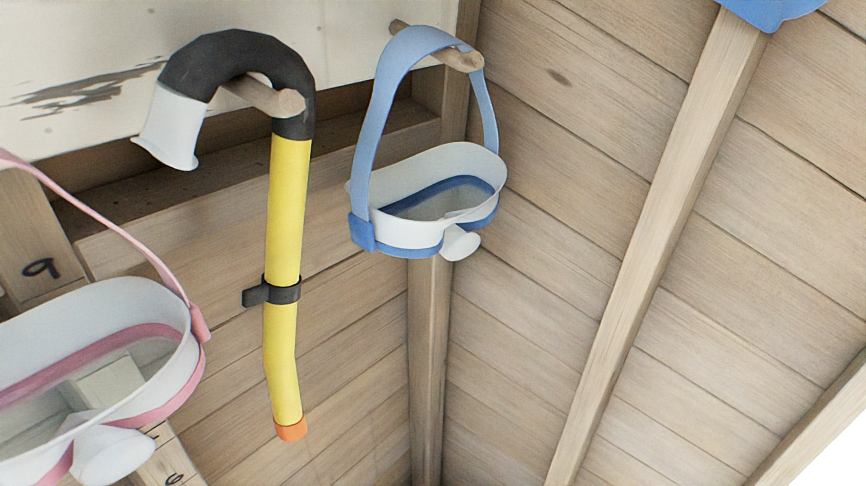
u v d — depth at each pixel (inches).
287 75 11.69
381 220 16.85
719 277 23.74
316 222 20.19
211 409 19.87
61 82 9.06
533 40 20.06
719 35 16.22
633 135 21.10
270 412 23.26
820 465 72.30
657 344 27.26
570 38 19.59
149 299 11.84
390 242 17.45
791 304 23.38
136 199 12.70
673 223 20.64
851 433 79.53
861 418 82.92
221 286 17.58
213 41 10.03
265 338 15.77
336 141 17.56
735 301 24.21
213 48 10.02
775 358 25.49
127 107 10.37
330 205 20.40
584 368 30.13
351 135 18.10
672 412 29.90
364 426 31.82
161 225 13.00
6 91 8.34
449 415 38.24
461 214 18.78
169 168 13.75
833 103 18.17
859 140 18.60
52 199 11.59
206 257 16.47
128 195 12.66
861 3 16.21
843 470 73.66
